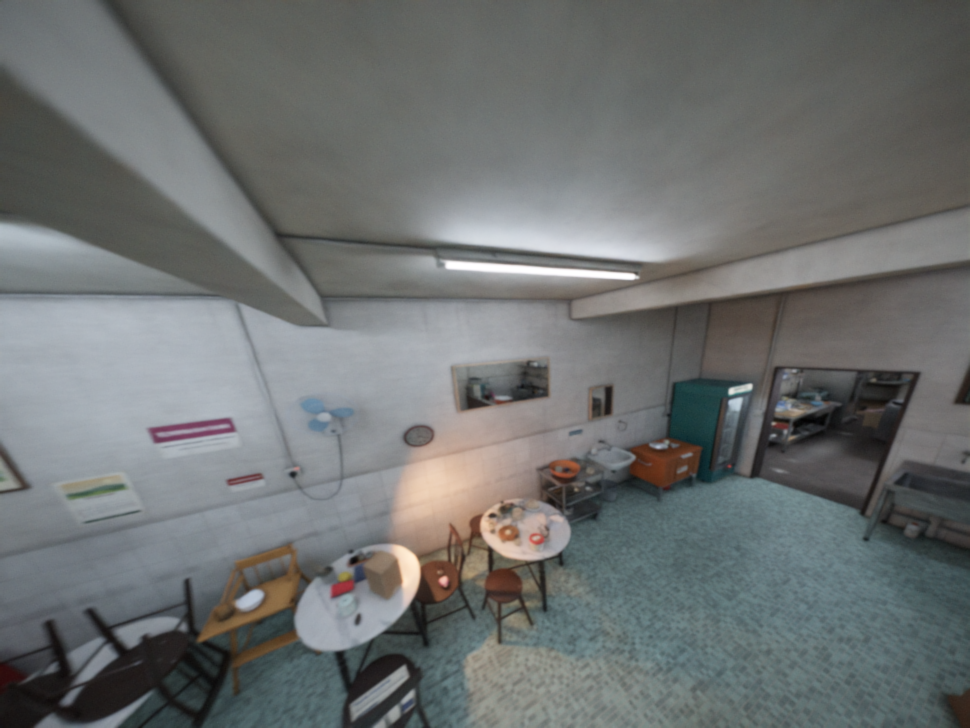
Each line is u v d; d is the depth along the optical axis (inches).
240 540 79.18
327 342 77.04
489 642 75.02
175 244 17.69
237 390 71.00
